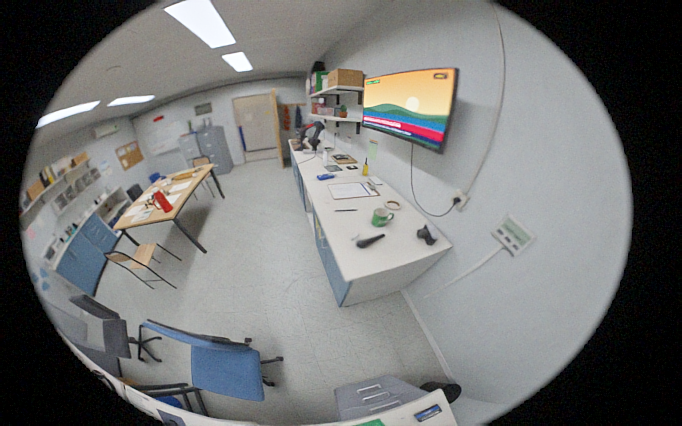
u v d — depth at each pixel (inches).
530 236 12.00
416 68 21.24
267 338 36.79
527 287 11.22
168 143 113.81
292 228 80.16
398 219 35.33
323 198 42.28
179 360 20.33
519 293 12.35
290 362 29.97
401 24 12.99
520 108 8.52
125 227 38.42
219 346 14.05
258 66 74.02
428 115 19.91
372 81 28.53
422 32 11.63
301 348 34.68
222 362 17.95
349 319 43.74
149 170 120.97
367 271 24.82
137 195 95.13
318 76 55.30
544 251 9.75
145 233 71.37
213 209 93.23
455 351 21.26
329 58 56.57
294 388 21.29
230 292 50.10
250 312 44.36
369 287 31.75
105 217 56.31
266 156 176.90
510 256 15.79
